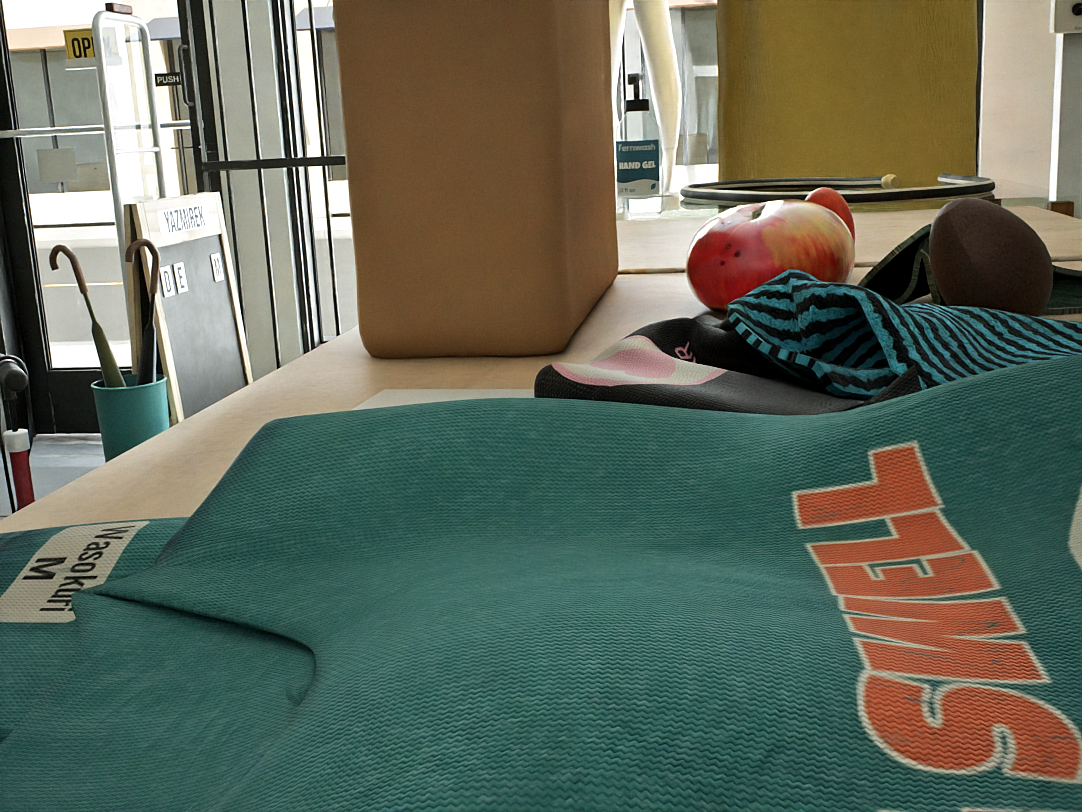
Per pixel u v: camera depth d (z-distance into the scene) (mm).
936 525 261
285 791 183
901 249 722
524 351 664
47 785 219
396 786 173
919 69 2791
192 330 3615
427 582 256
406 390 587
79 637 285
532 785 167
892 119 2833
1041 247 644
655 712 179
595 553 268
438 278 664
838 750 175
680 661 191
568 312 667
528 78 629
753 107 2876
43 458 4339
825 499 278
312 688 216
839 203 891
